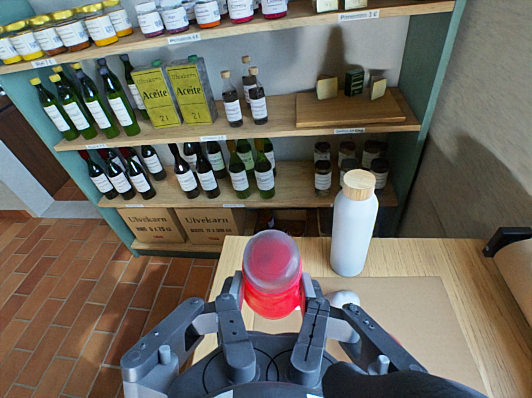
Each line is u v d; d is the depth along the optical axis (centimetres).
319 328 12.9
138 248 161.2
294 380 10.3
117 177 124.1
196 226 142.4
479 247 49.8
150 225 148.3
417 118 85.8
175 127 106.2
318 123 89.8
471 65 63.4
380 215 136.5
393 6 63.2
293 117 97.8
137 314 140.7
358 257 45.0
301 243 57.0
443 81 77.7
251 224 160.5
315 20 67.2
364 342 13.2
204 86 93.8
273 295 17.8
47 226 205.2
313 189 120.1
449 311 42.4
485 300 42.7
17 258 184.1
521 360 36.0
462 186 69.3
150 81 94.2
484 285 44.5
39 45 86.5
